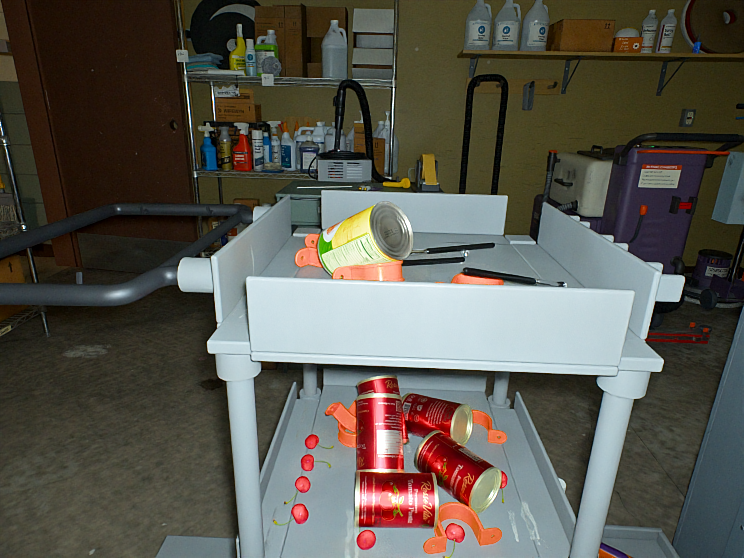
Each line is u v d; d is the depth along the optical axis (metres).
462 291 0.429
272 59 2.729
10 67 3.239
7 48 3.100
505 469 0.808
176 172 3.032
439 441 0.760
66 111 3.054
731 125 3.180
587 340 0.440
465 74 3.139
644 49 2.922
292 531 0.680
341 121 2.738
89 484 1.512
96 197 3.210
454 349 0.449
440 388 1.027
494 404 0.985
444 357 0.452
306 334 0.450
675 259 2.283
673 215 2.230
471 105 3.101
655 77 3.103
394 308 0.437
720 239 3.429
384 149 2.907
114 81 2.924
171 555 1.082
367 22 2.699
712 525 1.057
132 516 1.399
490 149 3.288
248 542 0.566
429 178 1.876
